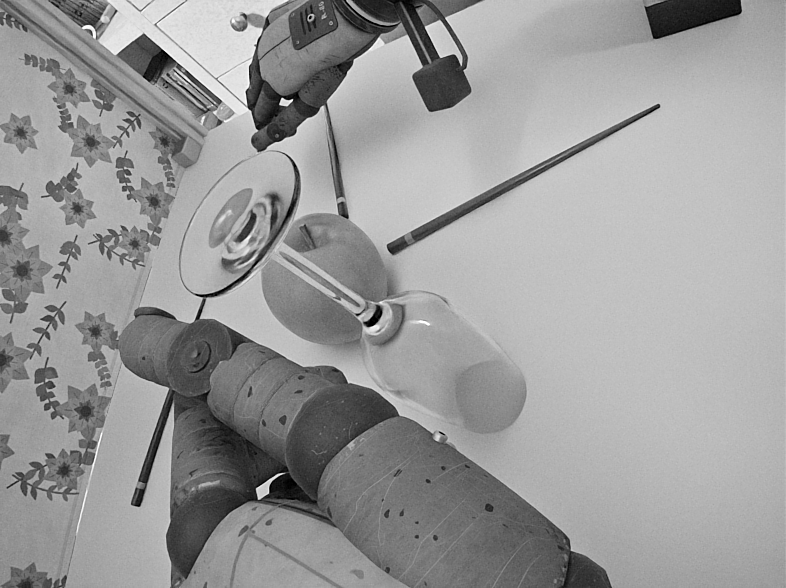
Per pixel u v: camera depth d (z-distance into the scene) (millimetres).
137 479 503
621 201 348
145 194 673
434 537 71
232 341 106
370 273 369
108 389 590
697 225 312
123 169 650
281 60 389
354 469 82
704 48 359
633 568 254
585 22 435
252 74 425
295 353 455
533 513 79
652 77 374
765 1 345
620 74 391
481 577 67
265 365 102
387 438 86
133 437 535
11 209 523
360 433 89
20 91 544
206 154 714
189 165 725
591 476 286
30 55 557
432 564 69
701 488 253
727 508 242
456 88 305
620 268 329
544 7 471
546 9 468
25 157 543
